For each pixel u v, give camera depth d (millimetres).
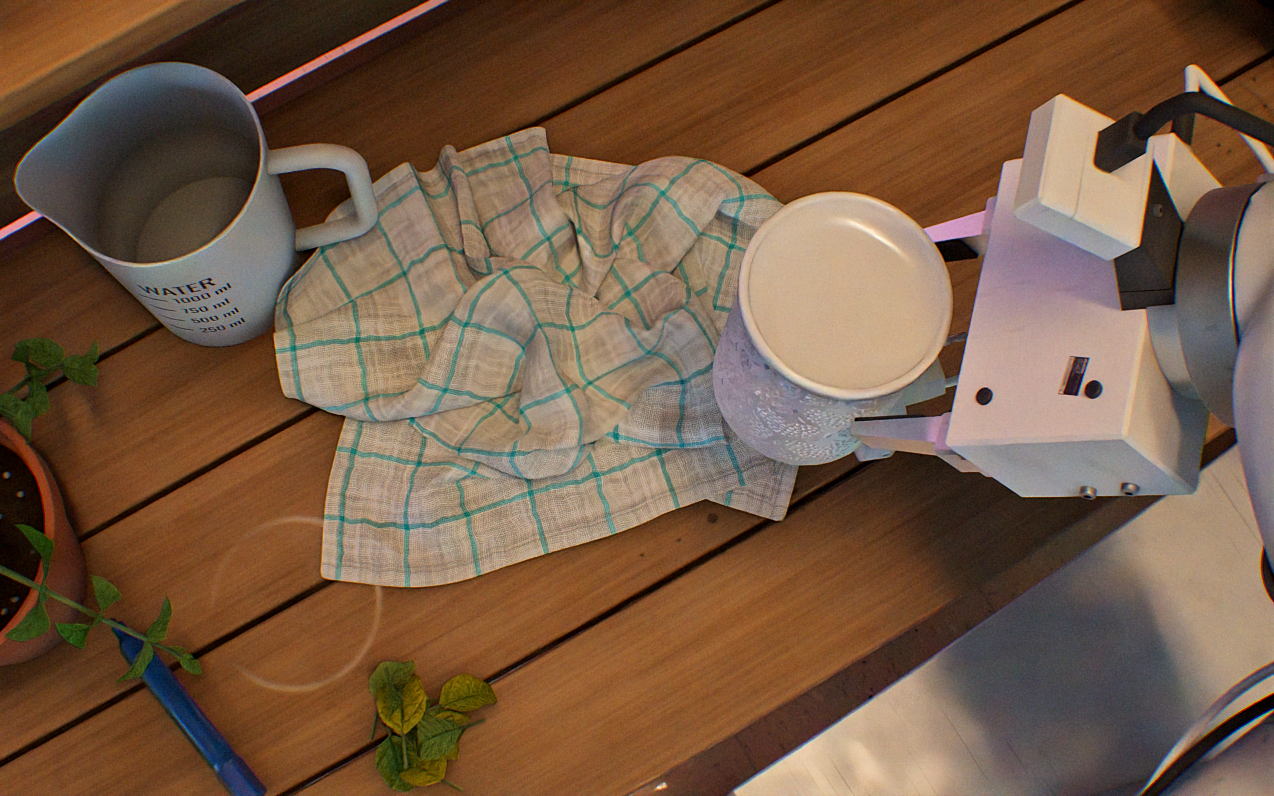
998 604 1737
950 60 990
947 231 615
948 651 1073
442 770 854
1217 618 1078
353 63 1013
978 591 1741
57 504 790
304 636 889
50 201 814
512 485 910
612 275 922
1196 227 494
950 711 1062
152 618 891
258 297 889
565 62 988
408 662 857
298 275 917
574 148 972
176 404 927
